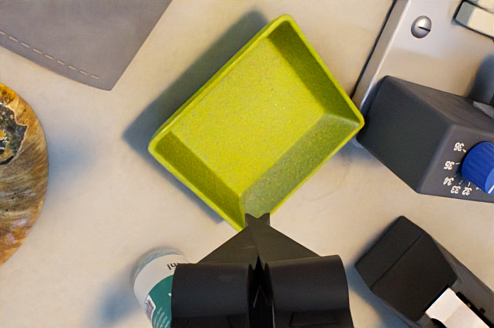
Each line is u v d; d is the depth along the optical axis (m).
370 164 0.417
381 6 0.361
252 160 0.364
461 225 0.496
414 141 0.349
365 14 0.359
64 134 0.312
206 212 0.375
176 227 0.370
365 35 0.366
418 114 0.349
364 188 0.425
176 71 0.323
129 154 0.334
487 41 0.398
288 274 0.180
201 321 0.177
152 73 0.318
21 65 0.286
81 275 0.356
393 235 0.450
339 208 0.424
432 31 0.373
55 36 0.279
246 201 0.372
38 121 0.302
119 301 0.377
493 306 0.481
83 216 0.339
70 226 0.338
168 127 0.311
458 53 0.391
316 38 0.352
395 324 0.519
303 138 0.372
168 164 0.321
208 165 0.352
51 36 0.278
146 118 0.328
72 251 0.346
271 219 0.401
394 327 0.521
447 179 0.349
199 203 0.370
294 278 0.180
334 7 0.348
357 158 0.409
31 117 0.296
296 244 0.216
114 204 0.344
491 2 0.366
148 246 0.368
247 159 0.362
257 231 0.231
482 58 0.403
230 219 0.357
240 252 0.212
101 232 0.349
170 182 0.354
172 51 0.317
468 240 0.510
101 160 0.328
